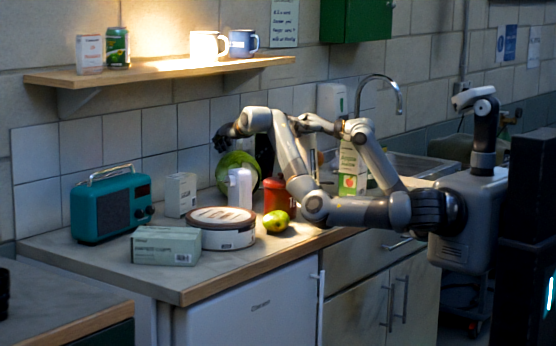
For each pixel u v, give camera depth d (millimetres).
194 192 2561
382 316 2763
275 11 3052
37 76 2179
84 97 2250
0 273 1762
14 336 1671
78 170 2410
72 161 2387
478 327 3896
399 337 2892
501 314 2199
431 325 3096
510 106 5073
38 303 1844
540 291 2167
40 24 2238
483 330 4005
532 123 5432
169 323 2018
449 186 2203
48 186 2330
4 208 2233
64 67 2330
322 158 3205
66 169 2373
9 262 2100
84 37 2188
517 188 2131
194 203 2568
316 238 2362
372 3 3335
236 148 2924
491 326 2225
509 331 2192
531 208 2115
